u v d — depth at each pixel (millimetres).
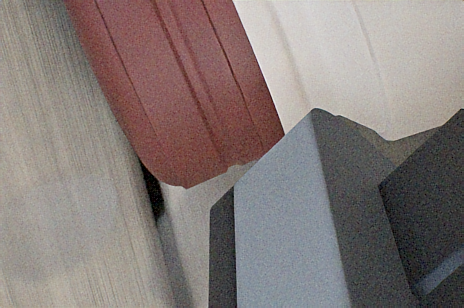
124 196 182
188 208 185
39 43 171
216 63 134
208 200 185
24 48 171
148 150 139
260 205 53
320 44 136
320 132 55
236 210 55
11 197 177
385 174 59
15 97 173
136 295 188
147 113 135
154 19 132
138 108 135
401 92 136
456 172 50
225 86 135
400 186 54
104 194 181
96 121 177
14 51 170
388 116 141
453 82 137
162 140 137
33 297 183
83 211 181
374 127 149
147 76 133
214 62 134
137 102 134
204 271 189
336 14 132
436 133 54
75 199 180
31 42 171
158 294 189
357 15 130
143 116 135
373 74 135
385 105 139
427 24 131
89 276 185
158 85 133
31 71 172
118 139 179
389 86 135
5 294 182
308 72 138
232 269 50
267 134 142
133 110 135
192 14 132
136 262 186
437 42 132
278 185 53
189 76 134
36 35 171
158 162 141
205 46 133
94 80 175
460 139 52
